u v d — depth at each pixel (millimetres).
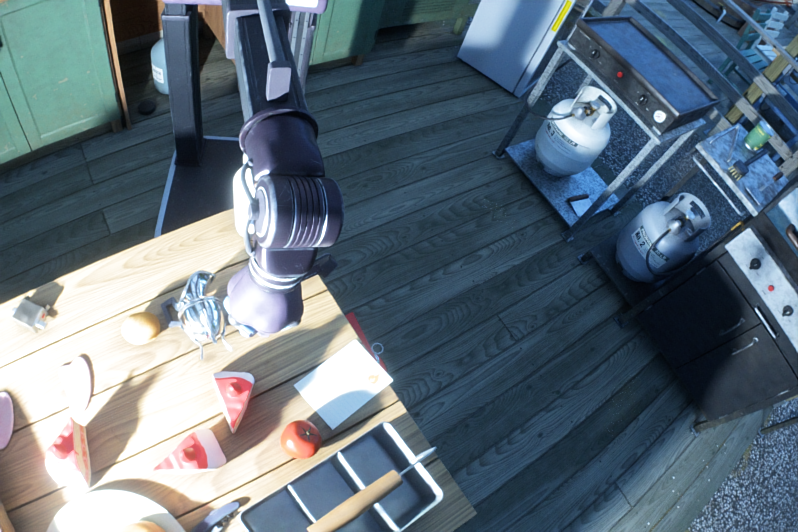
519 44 2518
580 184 2434
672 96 1674
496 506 1634
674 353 1932
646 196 2655
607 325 2133
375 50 2691
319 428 806
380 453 806
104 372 755
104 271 839
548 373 1945
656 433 1923
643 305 2000
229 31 566
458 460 1690
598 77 1789
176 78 1369
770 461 1992
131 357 781
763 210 1382
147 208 1872
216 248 920
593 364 2016
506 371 1906
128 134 2023
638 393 1999
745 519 1805
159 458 715
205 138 1784
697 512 1777
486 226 2234
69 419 646
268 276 494
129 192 1887
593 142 2127
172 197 1639
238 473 737
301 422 760
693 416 2009
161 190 1927
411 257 2057
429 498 745
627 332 2143
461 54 2792
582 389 1945
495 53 2649
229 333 851
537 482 1710
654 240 1920
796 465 2018
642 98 1661
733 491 1865
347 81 2499
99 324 791
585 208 2347
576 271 2239
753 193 1451
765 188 1511
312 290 926
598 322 2129
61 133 1777
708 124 3341
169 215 1603
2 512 569
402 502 773
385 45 2738
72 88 1642
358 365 875
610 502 1727
